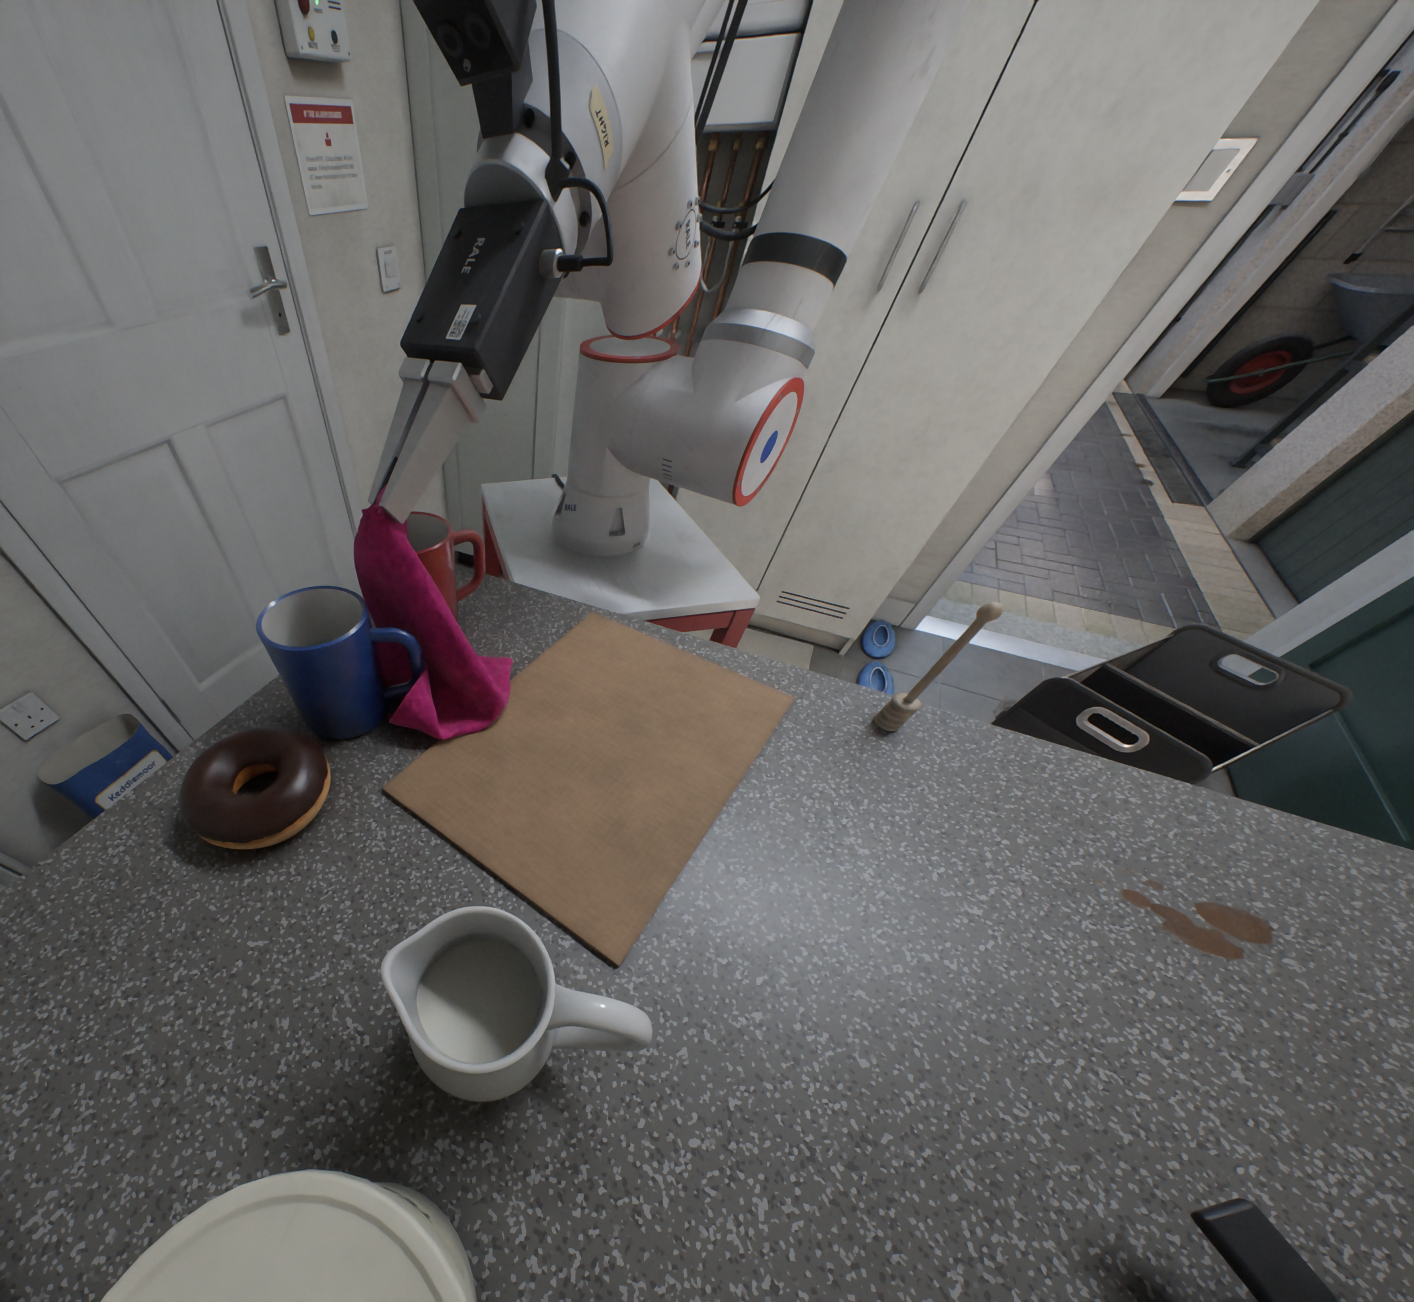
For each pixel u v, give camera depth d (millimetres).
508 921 197
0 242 792
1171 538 2309
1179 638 1404
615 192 307
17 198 788
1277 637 1587
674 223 327
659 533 712
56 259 851
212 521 1262
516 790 354
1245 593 2026
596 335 1627
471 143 1255
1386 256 2951
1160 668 1454
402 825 342
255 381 1212
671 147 293
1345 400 2049
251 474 1302
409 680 387
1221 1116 232
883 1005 265
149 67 853
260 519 1377
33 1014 271
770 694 409
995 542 2330
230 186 1014
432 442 294
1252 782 1385
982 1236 208
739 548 1737
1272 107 970
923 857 318
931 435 1298
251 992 276
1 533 918
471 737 387
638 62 248
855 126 376
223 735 399
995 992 267
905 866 315
